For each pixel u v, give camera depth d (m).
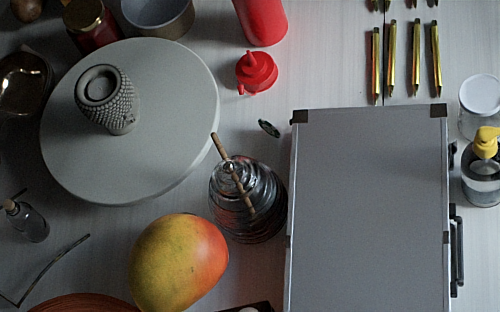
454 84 1.303
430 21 1.339
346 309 1.147
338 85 1.321
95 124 1.272
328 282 1.160
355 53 1.335
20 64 1.363
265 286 1.237
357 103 1.309
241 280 1.243
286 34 1.357
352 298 1.151
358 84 1.318
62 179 1.250
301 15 1.365
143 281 1.152
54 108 1.288
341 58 1.335
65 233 1.293
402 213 1.179
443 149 1.200
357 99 1.311
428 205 1.179
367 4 1.360
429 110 1.221
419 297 1.143
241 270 1.248
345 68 1.329
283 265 1.244
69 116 1.281
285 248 1.180
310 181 1.206
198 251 1.154
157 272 1.145
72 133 1.271
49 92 1.328
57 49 1.396
